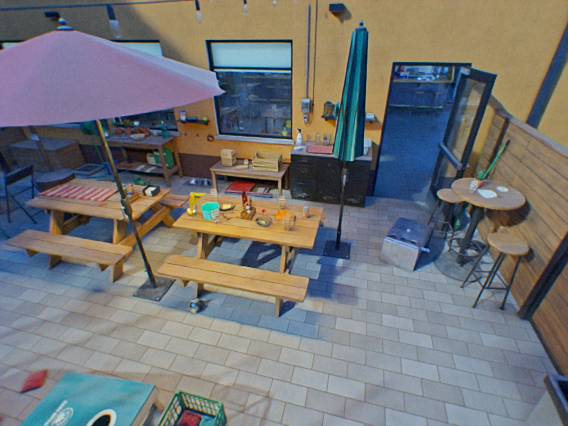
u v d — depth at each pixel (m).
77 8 4.672
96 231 4.229
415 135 8.126
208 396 2.290
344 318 2.911
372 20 3.807
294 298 2.579
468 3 3.492
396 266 3.557
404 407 2.216
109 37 4.787
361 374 2.431
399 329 2.799
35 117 1.328
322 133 4.736
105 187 3.794
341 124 3.002
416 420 2.140
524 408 2.204
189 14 4.311
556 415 1.609
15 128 6.180
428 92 10.298
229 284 2.725
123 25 4.631
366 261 3.638
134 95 1.694
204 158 5.541
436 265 3.543
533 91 3.774
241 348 2.639
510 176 3.406
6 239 4.076
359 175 4.423
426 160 6.522
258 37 4.242
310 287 3.270
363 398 2.271
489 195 2.905
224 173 4.984
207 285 3.305
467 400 2.254
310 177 4.643
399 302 3.080
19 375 2.441
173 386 2.357
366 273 3.456
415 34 3.771
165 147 5.408
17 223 4.422
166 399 2.273
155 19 4.465
